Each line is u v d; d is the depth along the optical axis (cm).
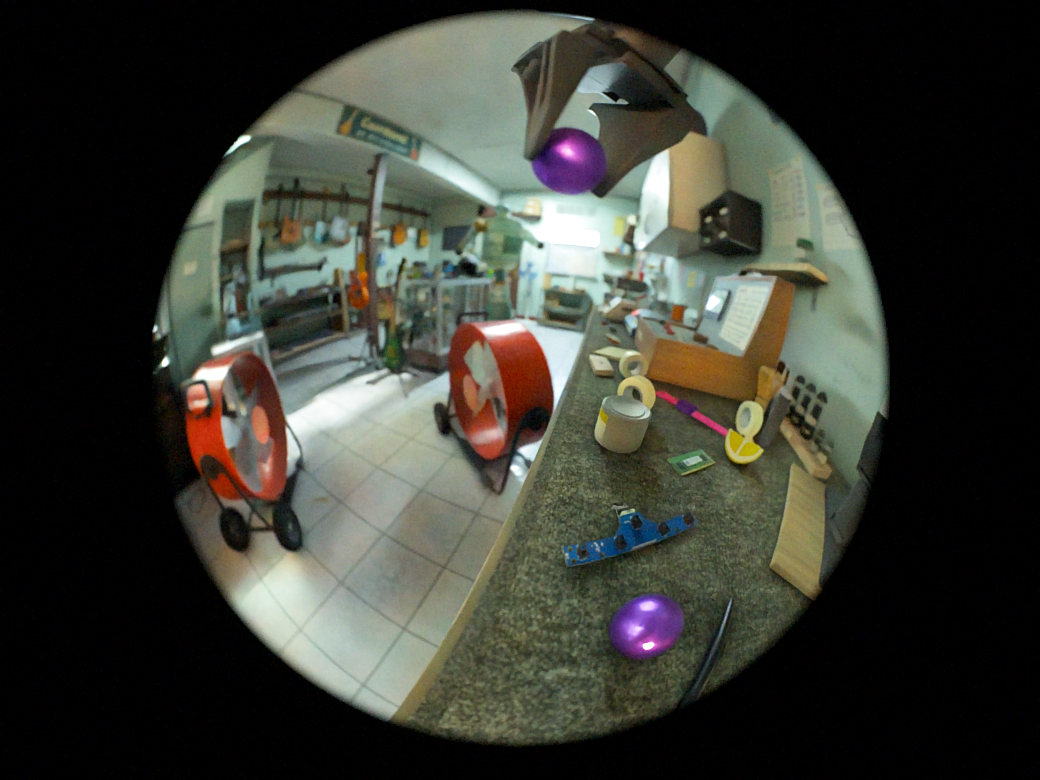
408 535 82.8
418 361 231.1
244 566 33.4
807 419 22.5
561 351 334.7
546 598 11.4
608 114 9.6
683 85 56.0
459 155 257.2
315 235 240.9
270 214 160.4
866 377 11.4
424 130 175.9
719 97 31.5
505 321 113.5
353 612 44.7
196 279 66.7
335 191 244.9
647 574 12.4
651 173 106.7
